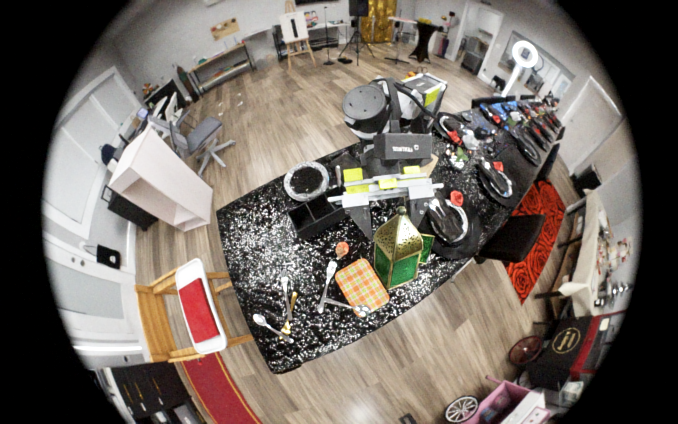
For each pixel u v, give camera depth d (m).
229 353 1.012
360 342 1.091
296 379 0.956
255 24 2.302
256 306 0.562
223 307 1.186
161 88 1.981
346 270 0.615
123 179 0.596
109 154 0.877
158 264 1.312
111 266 0.824
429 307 1.170
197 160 1.862
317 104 2.206
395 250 0.250
